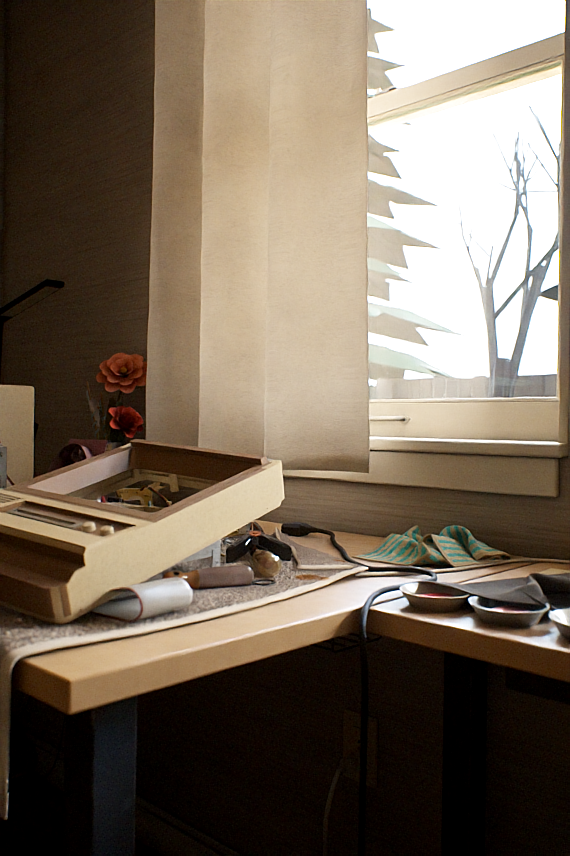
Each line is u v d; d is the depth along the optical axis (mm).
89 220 1903
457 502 1191
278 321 1294
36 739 2052
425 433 1355
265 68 1429
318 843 1382
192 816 1622
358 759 1296
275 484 901
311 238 1289
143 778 1740
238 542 998
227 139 1409
